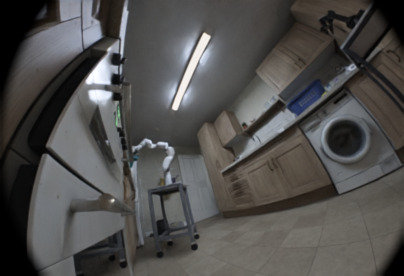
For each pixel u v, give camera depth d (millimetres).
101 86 176
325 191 848
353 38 293
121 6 148
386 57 323
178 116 2576
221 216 2452
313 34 952
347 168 691
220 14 1087
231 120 2406
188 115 2652
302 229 603
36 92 53
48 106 79
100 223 159
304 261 329
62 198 72
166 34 1150
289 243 527
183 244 1153
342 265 194
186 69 1684
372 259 126
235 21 1196
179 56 1466
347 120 679
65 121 83
